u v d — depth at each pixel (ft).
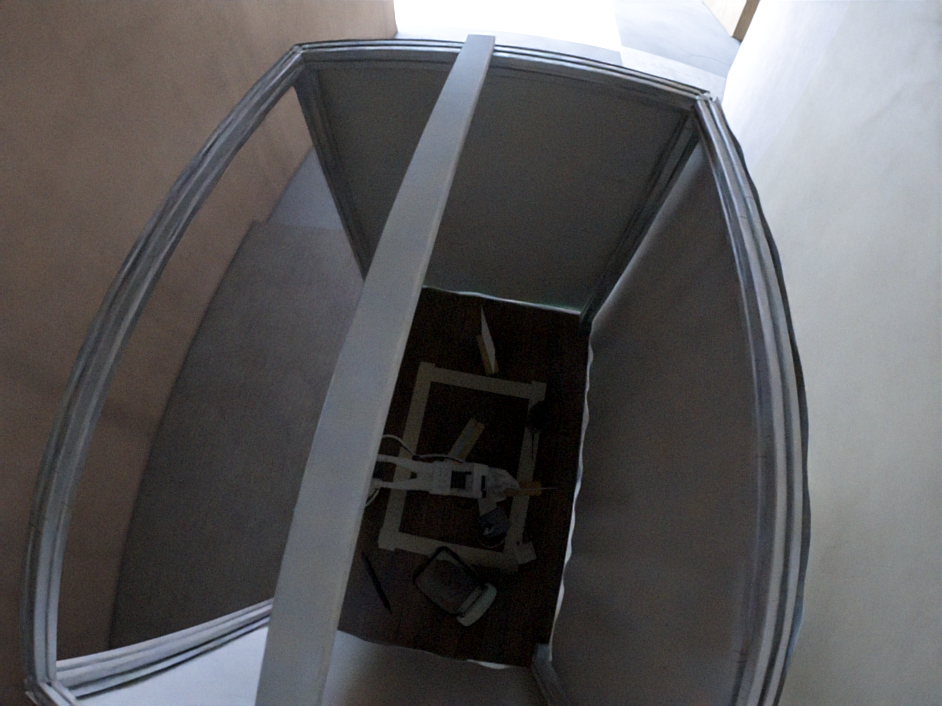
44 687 0.412
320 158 2.068
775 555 0.615
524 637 2.249
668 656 0.983
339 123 1.956
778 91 3.827
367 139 2.032
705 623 0.875
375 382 0.744
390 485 1.987
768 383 0.790
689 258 1.557
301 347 6.324
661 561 1.275
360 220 2.743
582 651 1.685
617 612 1.468
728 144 1.157
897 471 0.737
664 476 1.462
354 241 2.819
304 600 0.576
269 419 5.813
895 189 1.135
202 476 5.400
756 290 0.893
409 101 1.768
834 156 1.913
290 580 0.590
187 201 1.089
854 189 1.568
